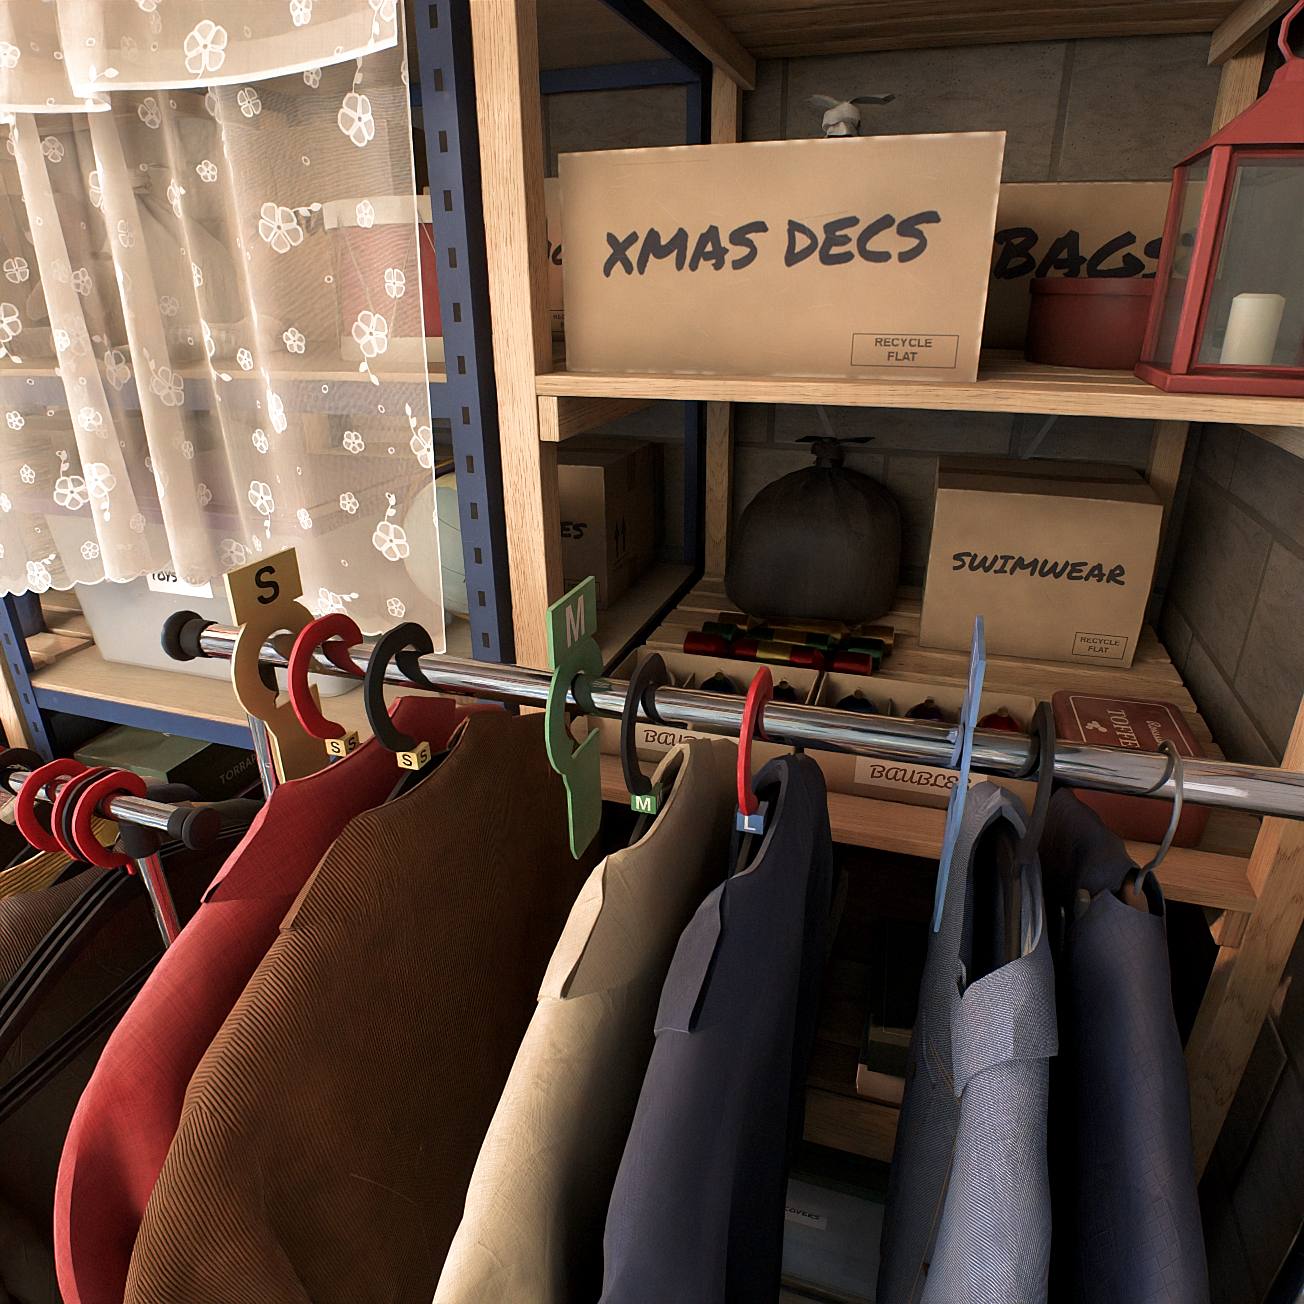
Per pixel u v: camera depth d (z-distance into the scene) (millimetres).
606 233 811
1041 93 1325
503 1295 377
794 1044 816
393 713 649
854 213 738
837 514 1385
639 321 833
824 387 753
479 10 723
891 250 740
